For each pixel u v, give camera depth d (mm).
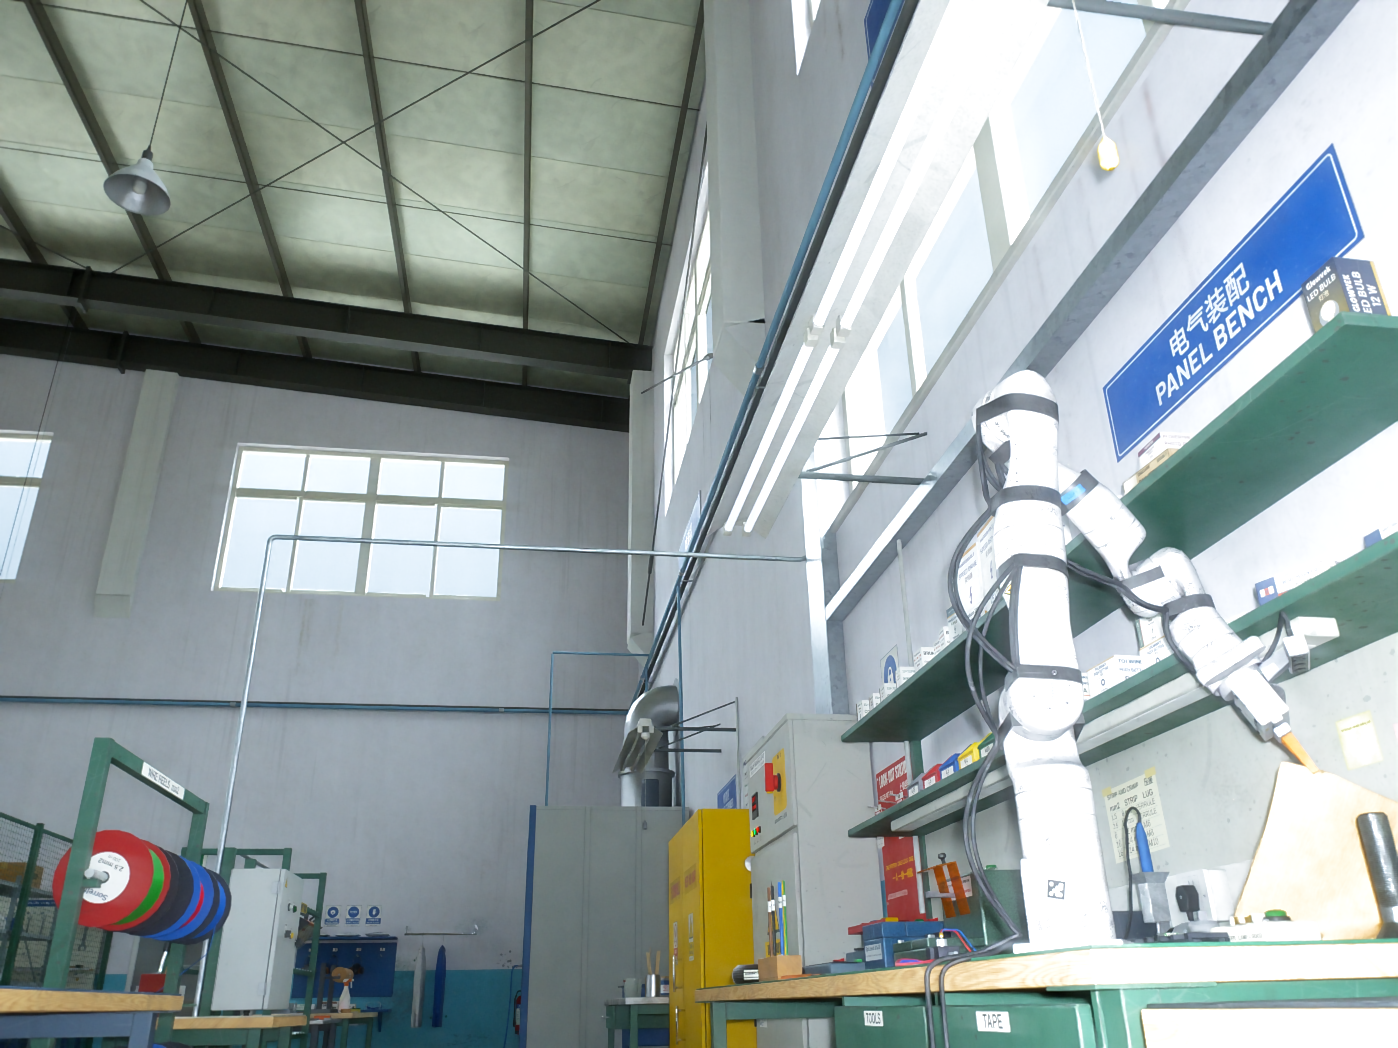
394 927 11876
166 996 2282
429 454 14308
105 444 13608
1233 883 1834
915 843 3362
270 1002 3984
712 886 4889
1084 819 1261
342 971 9315
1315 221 1845
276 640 12951
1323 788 1334
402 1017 11529
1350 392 1515
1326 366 1451
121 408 13839
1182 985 966
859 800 4024
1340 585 1369
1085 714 1968
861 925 3600
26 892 9362
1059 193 2786
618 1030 7786
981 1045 1230
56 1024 2286
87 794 2630
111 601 12731
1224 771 1927
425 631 13289
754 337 6508
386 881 12054
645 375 13314
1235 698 1411
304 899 11845
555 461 14527
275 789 12261
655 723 9525
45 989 1704
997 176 3433
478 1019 11638
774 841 4307
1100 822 2338
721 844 4972
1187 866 2022
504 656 13321
